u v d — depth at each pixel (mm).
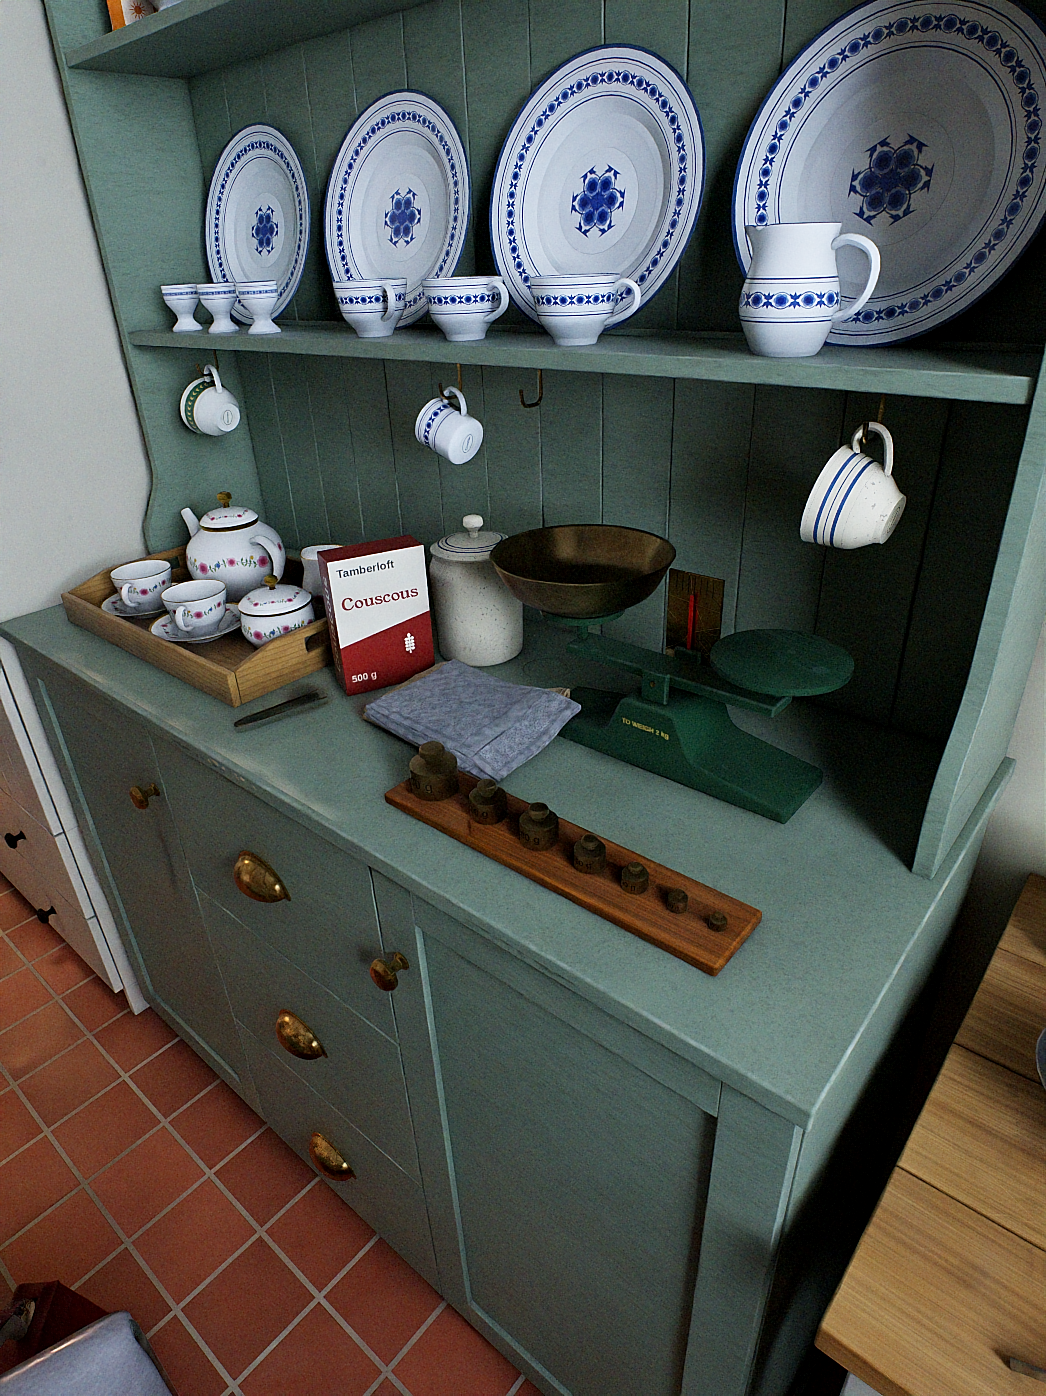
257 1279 1254
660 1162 671
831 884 682
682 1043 560
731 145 766
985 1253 553
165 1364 1155
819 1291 983
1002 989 750
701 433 903
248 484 1493
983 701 632
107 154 1166
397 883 735
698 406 892
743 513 908
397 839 757
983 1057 691
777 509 880
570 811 785
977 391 561
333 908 874
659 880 677
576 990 617
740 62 733
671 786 814
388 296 917
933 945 816
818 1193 704
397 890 765
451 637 1048
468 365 1079
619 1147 704
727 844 733
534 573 898
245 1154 1437
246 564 1211
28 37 1108
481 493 1154
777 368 644
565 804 795
